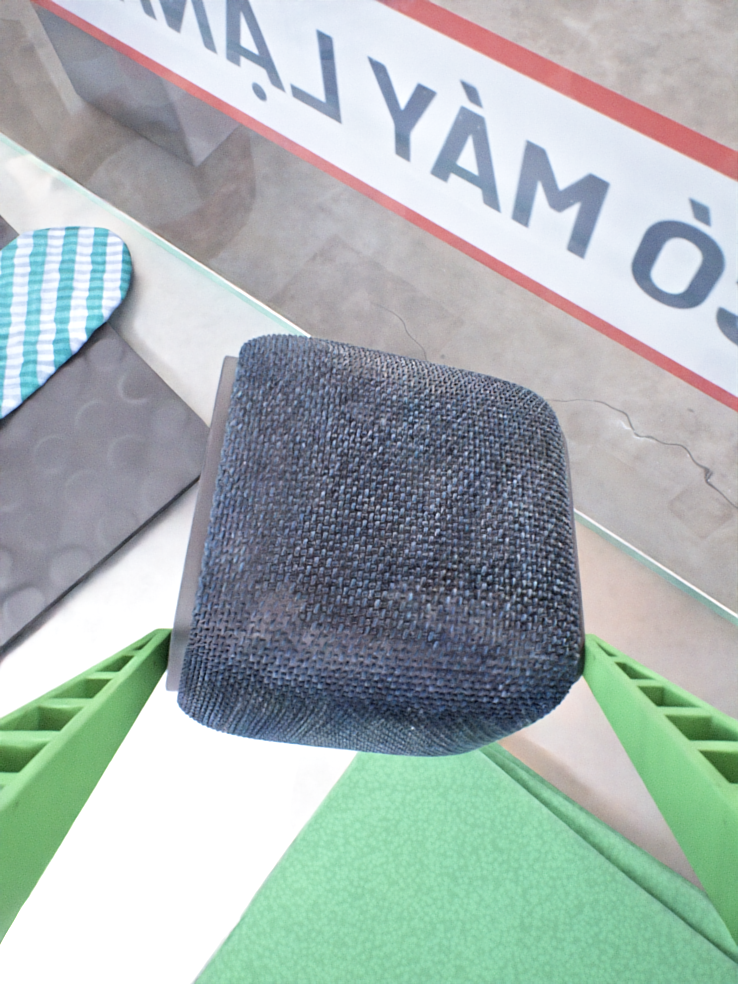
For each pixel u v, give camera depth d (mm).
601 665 150
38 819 103
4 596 306
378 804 263
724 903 97
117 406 333
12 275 353
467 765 265
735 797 97
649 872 256
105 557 311
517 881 255
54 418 333
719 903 98
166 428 328
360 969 249
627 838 262
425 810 263
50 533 315
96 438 328
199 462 322
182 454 324
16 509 319
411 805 263
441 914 253
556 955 248
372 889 257
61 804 110
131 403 333
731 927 95
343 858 260
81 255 359
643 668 146
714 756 112
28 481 323
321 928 254
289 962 251
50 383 339
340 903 256
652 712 125
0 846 92
